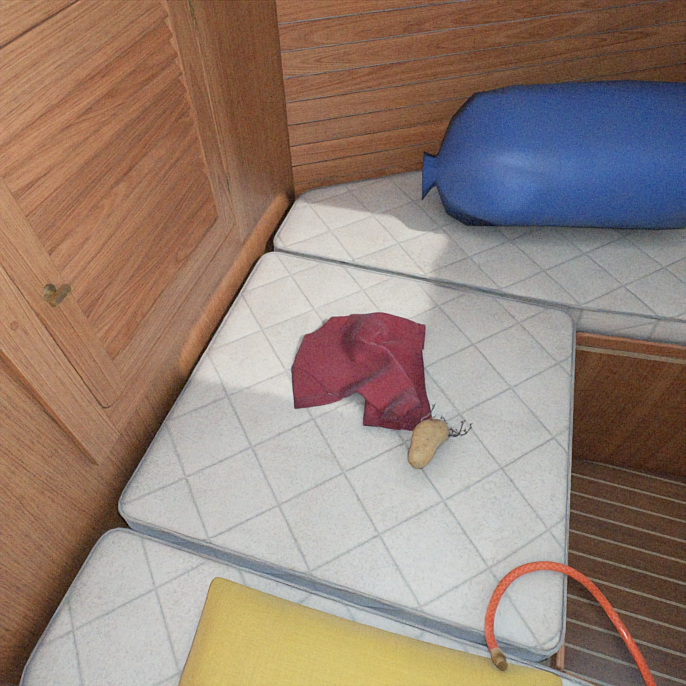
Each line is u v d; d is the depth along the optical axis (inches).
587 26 50.32
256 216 47.28
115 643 28.92
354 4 43.29
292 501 33.76
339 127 51.27
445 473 34.70
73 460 29.96
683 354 44.92
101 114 25.64
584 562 54.17
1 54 19.73
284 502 33.72
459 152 44.99
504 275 46.44
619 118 42.05
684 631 50.10
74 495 30.76
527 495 33.79
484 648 28.62
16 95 20.71
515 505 33.35
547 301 44.63
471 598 30.06
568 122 42.53
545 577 30.72
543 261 47.41
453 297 44.89
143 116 28.97
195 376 40.24
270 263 47.92
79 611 29.99
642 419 53.09
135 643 28.90
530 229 50.14
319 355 40.58
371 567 31.24
